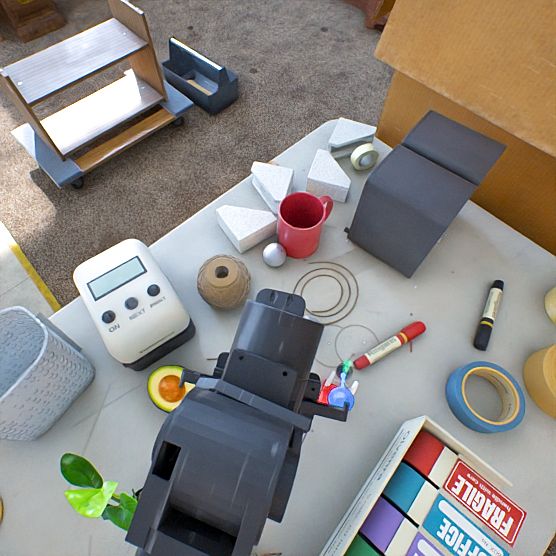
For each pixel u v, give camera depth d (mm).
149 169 1791
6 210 1677
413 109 793
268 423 189
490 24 544
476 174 550
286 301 337
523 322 623
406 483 458
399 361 593
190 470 171
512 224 783
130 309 518
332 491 508
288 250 668
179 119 1877
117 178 1764
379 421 551
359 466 523
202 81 2095
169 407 531
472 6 550
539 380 544
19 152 1850
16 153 1850
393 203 548
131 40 1567
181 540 168
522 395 533
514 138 673
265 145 1862
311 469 521
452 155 566
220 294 582
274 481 167
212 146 1859
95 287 535
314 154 812
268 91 2065
